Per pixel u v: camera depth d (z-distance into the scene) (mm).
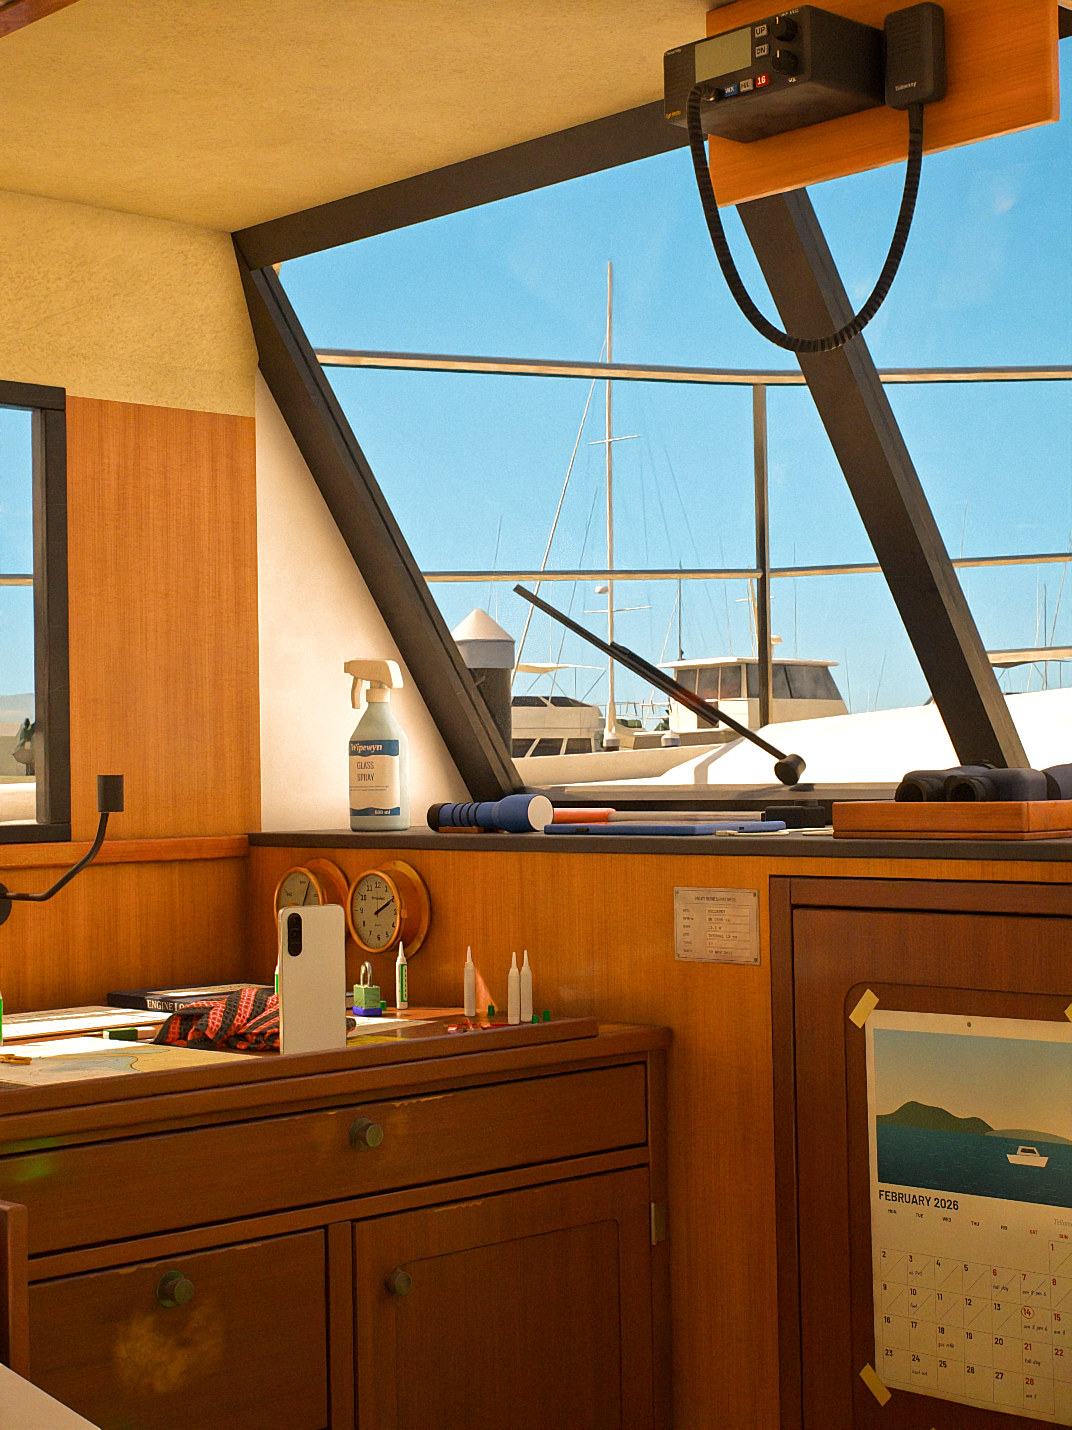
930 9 2020
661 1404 2620
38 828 3005
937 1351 2362
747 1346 2555
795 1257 2500
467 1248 2418
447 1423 2394
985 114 2019
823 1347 2470
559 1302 2513
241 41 2341
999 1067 2309
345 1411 2299
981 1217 2324
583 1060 2550
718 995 2589
